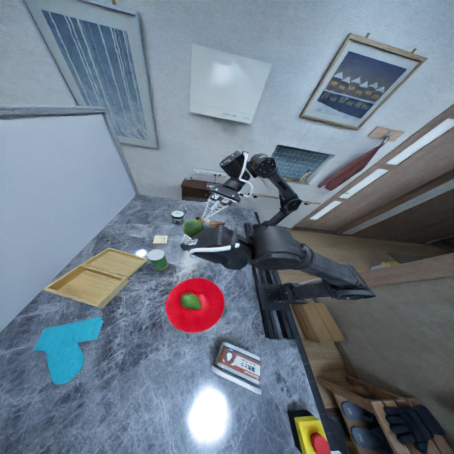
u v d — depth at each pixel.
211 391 0.412
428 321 0.772
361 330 1.050
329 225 2.398
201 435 0.354
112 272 0.577
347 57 0.776
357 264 2.005
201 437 0.352
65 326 0.463
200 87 0.845
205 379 0.428
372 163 1.321
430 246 2.722
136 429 0.346
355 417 0.820
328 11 0.664
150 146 1.229
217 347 0.490
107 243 0.739
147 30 0.723
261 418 0.389
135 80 0.876
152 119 1.045
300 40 0.737
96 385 0.387
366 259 2.120
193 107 0.930
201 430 0.360
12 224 0.415
